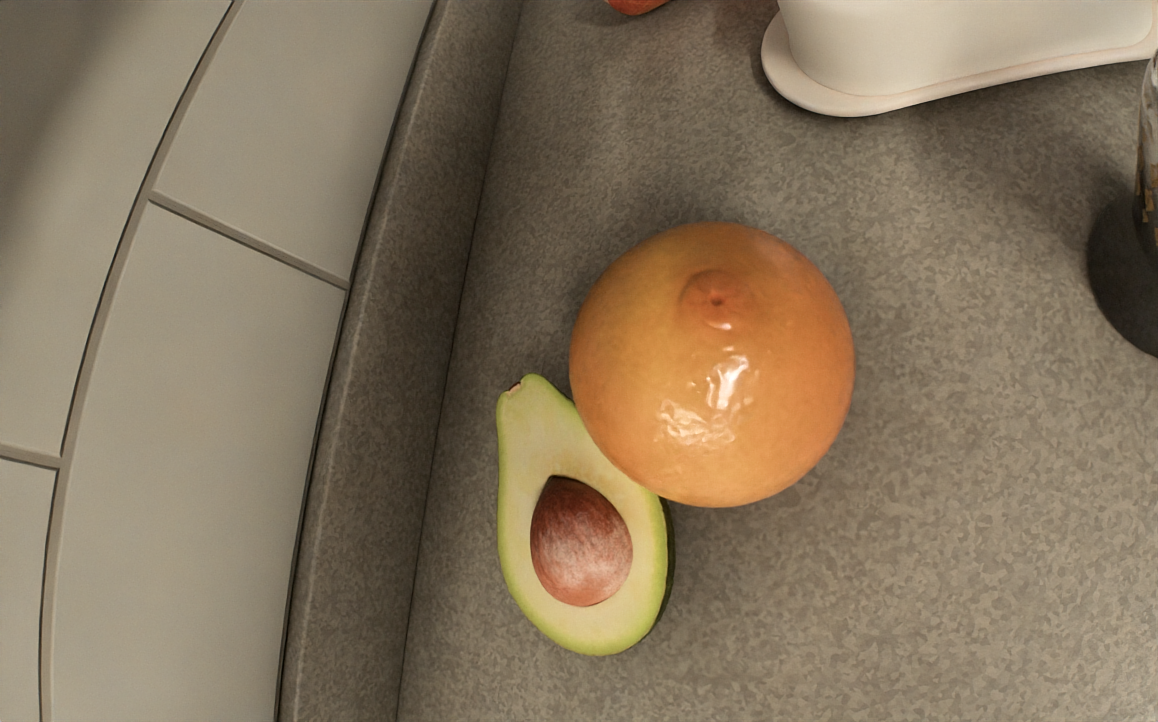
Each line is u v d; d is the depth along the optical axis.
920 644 0.134
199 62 0.182
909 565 0.143
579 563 0.160
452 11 0.289
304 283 0.226
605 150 0.263
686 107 0.241
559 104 0.293
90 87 0.148
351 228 0.247
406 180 0.261
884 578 0.147
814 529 0.164
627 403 0.130
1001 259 0.148
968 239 0.156
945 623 0.132
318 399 0.230
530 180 0.288
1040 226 0.141
